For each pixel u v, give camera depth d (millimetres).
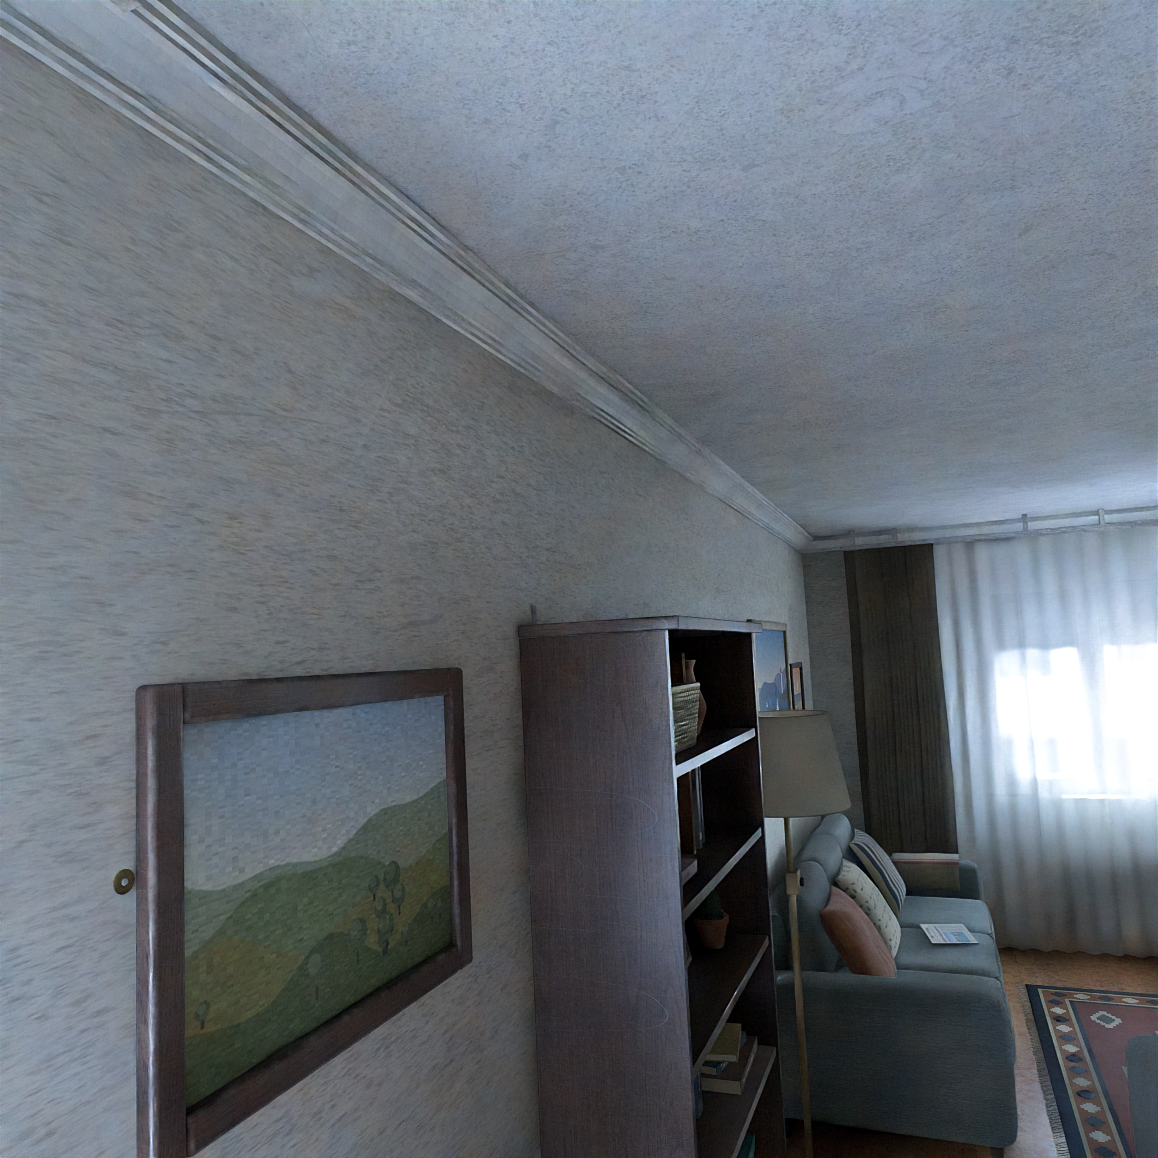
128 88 958
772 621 4617
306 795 1140
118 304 946
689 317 1882
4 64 845
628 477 2543
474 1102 1491
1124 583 5039
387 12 962
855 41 1045
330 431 1270
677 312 1851
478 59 1045
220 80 1023
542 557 1932
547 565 1954
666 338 2001
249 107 1070
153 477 971
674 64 1070
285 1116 1081
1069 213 1500
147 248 988
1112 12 1018
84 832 860
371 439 1363
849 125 1214
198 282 1055
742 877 2359
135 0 783
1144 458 3677
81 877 853
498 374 1799
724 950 2225
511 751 1721
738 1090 2060
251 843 1044
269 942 1059
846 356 2188
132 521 941
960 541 5547
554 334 1892
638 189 1354
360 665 1292
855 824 5663
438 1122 1387
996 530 5451
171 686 936
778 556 4970
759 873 2344
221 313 1087
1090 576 5127
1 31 840
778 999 3266
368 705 1279
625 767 1642
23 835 803
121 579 922
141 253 980
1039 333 2089
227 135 1080
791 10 989
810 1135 2714
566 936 1662
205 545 1033
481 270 1577
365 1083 1228
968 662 5484
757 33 1024
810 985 3247
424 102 1119
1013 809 5176
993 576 5301
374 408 1378
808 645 5845
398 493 1422
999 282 1777
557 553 2012
